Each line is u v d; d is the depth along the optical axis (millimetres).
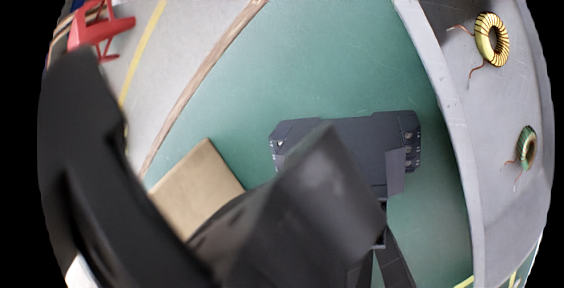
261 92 165
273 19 144
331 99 153
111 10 874
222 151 194
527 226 96
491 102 115
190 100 185
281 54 151
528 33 72
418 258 181
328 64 145
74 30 641
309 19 138
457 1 101
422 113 138
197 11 934
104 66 1265
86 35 703
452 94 74
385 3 121
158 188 135
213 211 163
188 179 158
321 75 149
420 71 129
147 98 1214
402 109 142
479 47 101
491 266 115
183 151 209
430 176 151
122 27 954
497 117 116
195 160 170
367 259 99
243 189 197
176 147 210
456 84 122
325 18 135
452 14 106
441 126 137
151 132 1304
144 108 1252
